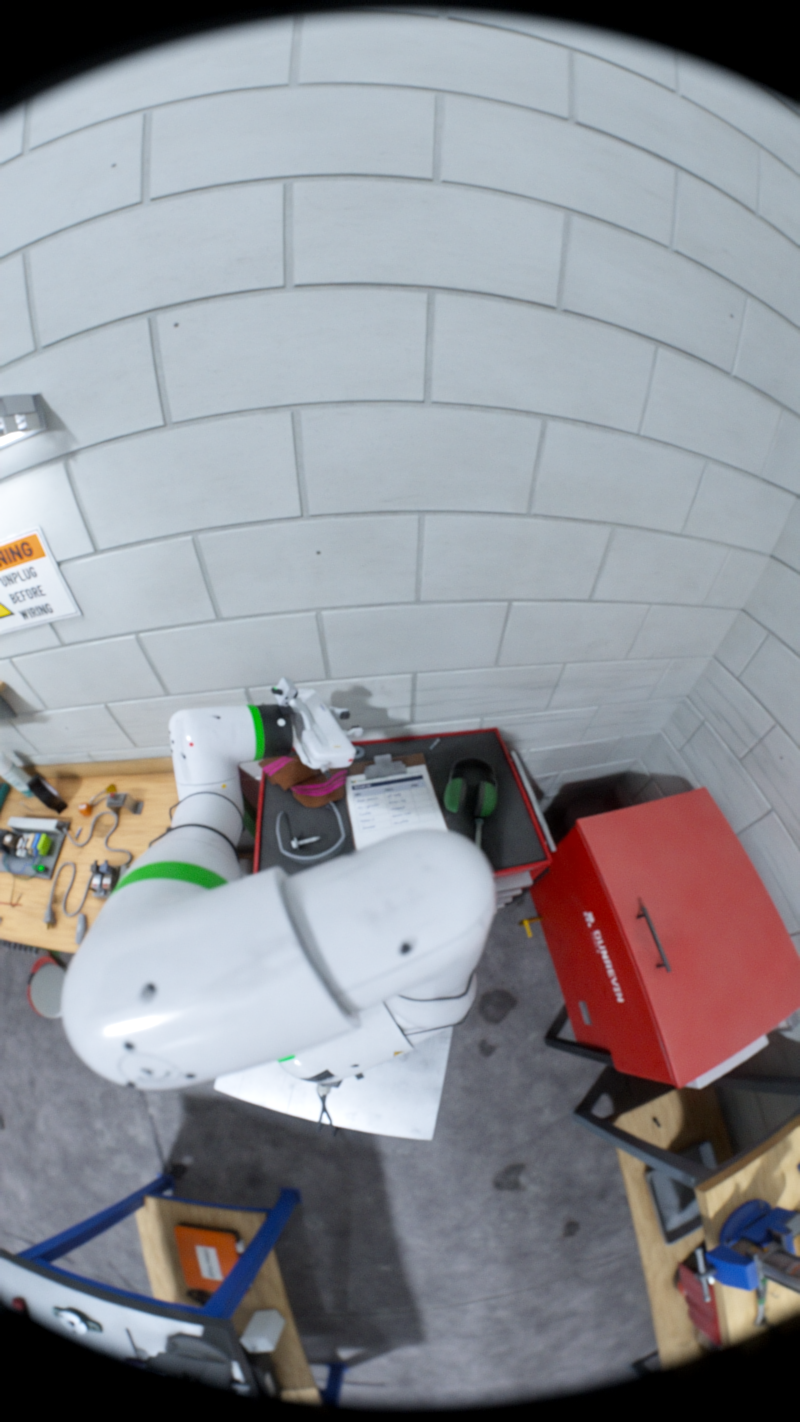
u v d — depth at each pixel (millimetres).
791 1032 526
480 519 623
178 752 501
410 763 1008
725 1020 490
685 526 662
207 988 132
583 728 1197
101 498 455
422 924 176
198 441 435
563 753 1300
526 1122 817
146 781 987
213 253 213
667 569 745
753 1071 582
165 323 279
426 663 876
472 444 513
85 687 743
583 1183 563
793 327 265
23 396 257
